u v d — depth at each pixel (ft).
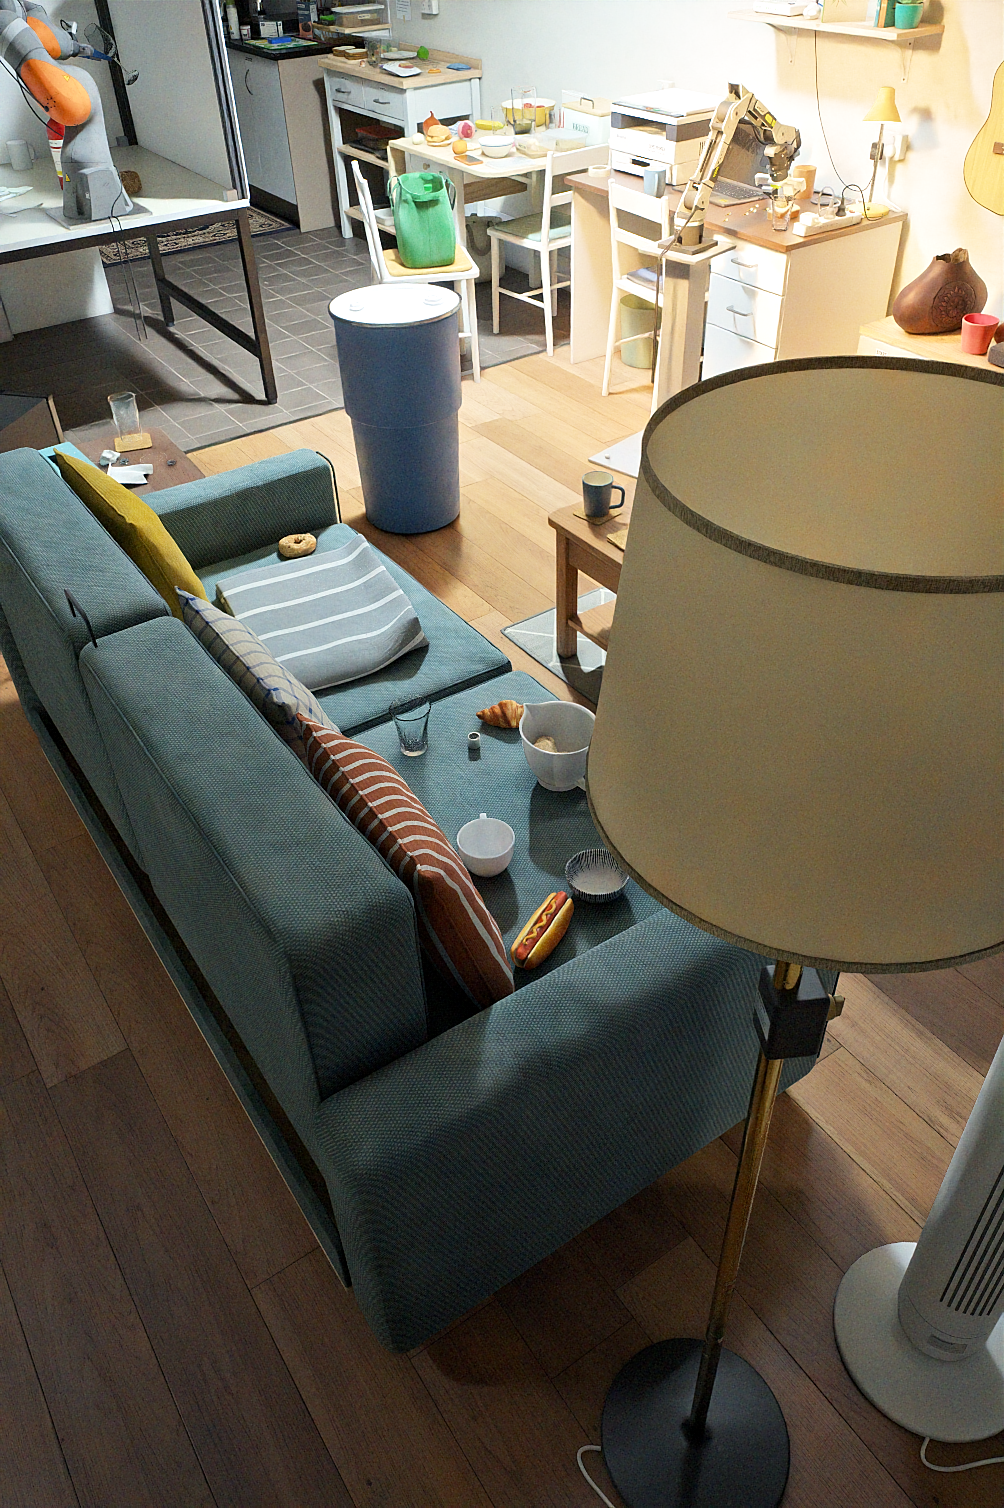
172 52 13.775
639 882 2.433
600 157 15.002
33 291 17.422
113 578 6.296
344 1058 4.646
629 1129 5.479
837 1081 6.801
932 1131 6.525
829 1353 5.607
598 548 9.012
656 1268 5.962
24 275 17.236
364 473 11.931
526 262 18.978
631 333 15.412
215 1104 6.815
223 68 12.622
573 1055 4.794
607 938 5.866
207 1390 5.567
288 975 4.262
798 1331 5.692
